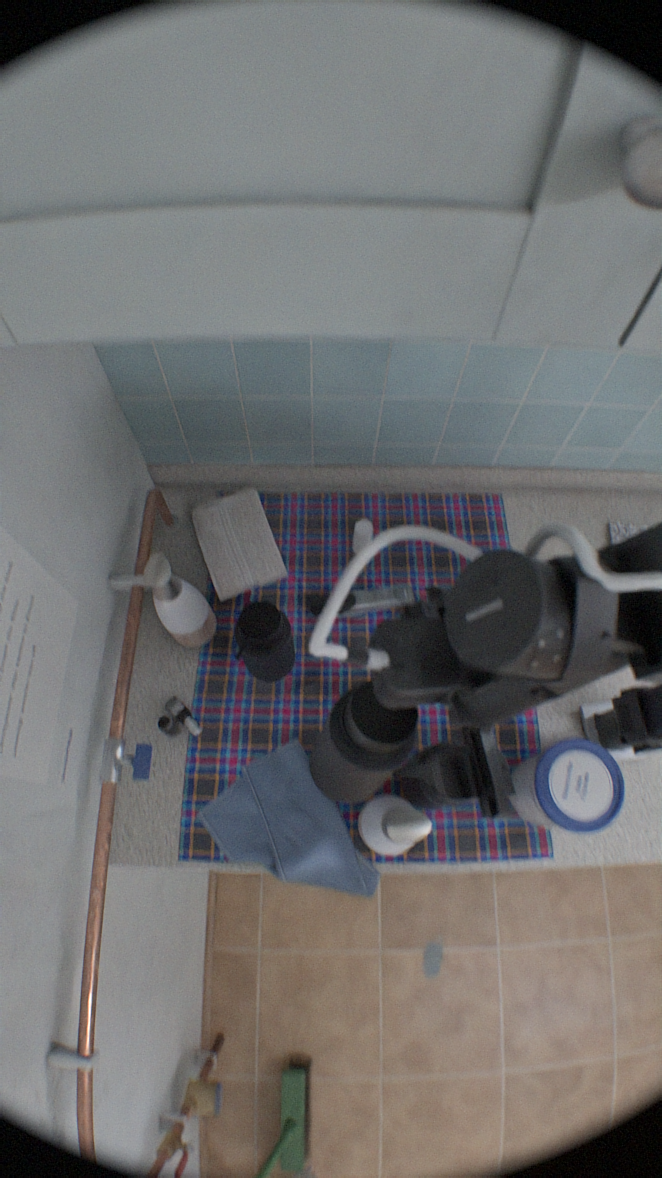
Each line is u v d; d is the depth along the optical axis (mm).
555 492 915
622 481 891
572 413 756
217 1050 1200
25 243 220
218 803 710
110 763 624
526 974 1355
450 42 155
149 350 662
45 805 547
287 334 272
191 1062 1124
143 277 240
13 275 234
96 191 207
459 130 186
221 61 163
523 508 901
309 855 672
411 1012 1322
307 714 760
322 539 876
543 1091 1224
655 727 571
